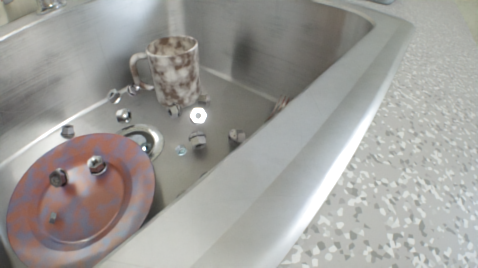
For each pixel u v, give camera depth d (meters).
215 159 0.318
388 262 0.063
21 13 0.320
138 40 0.421
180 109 0.366
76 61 0.348
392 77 0.143
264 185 0.083
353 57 0.159
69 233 0.227
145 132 0.355
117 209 0.254
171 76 0.349
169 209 0.076
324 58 0.319
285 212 0.074
